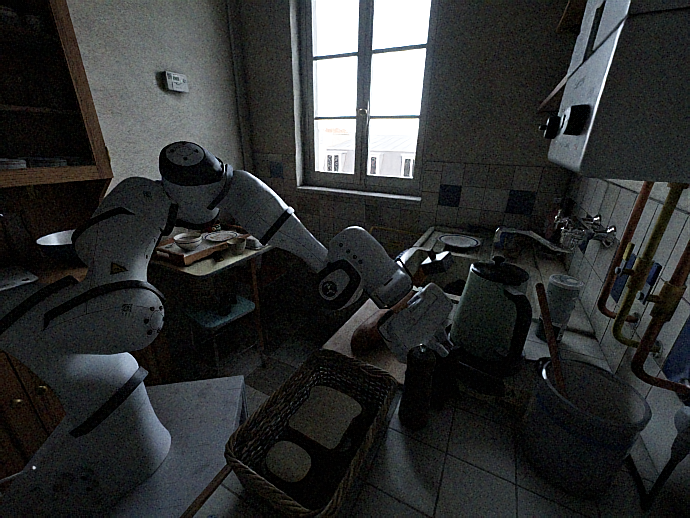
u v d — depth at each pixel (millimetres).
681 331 460
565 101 531
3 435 991
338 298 577
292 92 1901
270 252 2453
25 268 1136
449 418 532
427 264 508
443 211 1703
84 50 1261
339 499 341
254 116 2095
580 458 391
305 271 2344
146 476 559
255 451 446
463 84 1466
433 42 1549
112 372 500
